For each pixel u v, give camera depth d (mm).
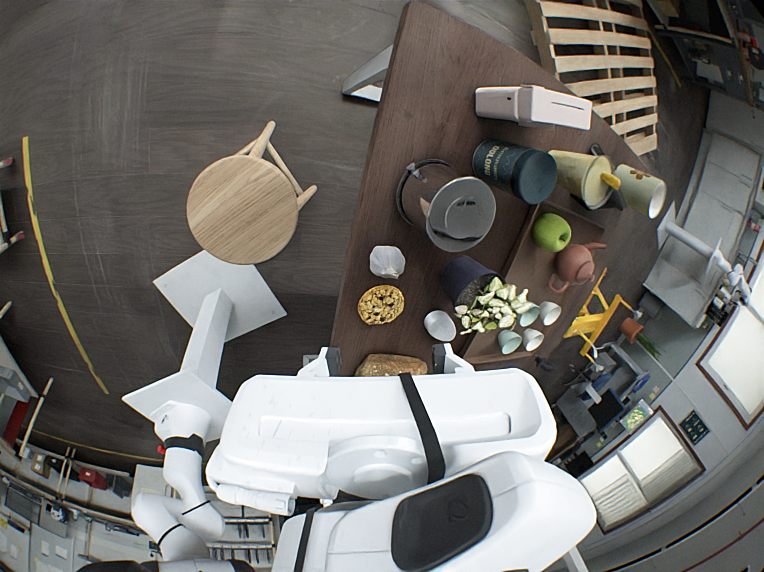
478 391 154
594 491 2923
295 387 169
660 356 2431
